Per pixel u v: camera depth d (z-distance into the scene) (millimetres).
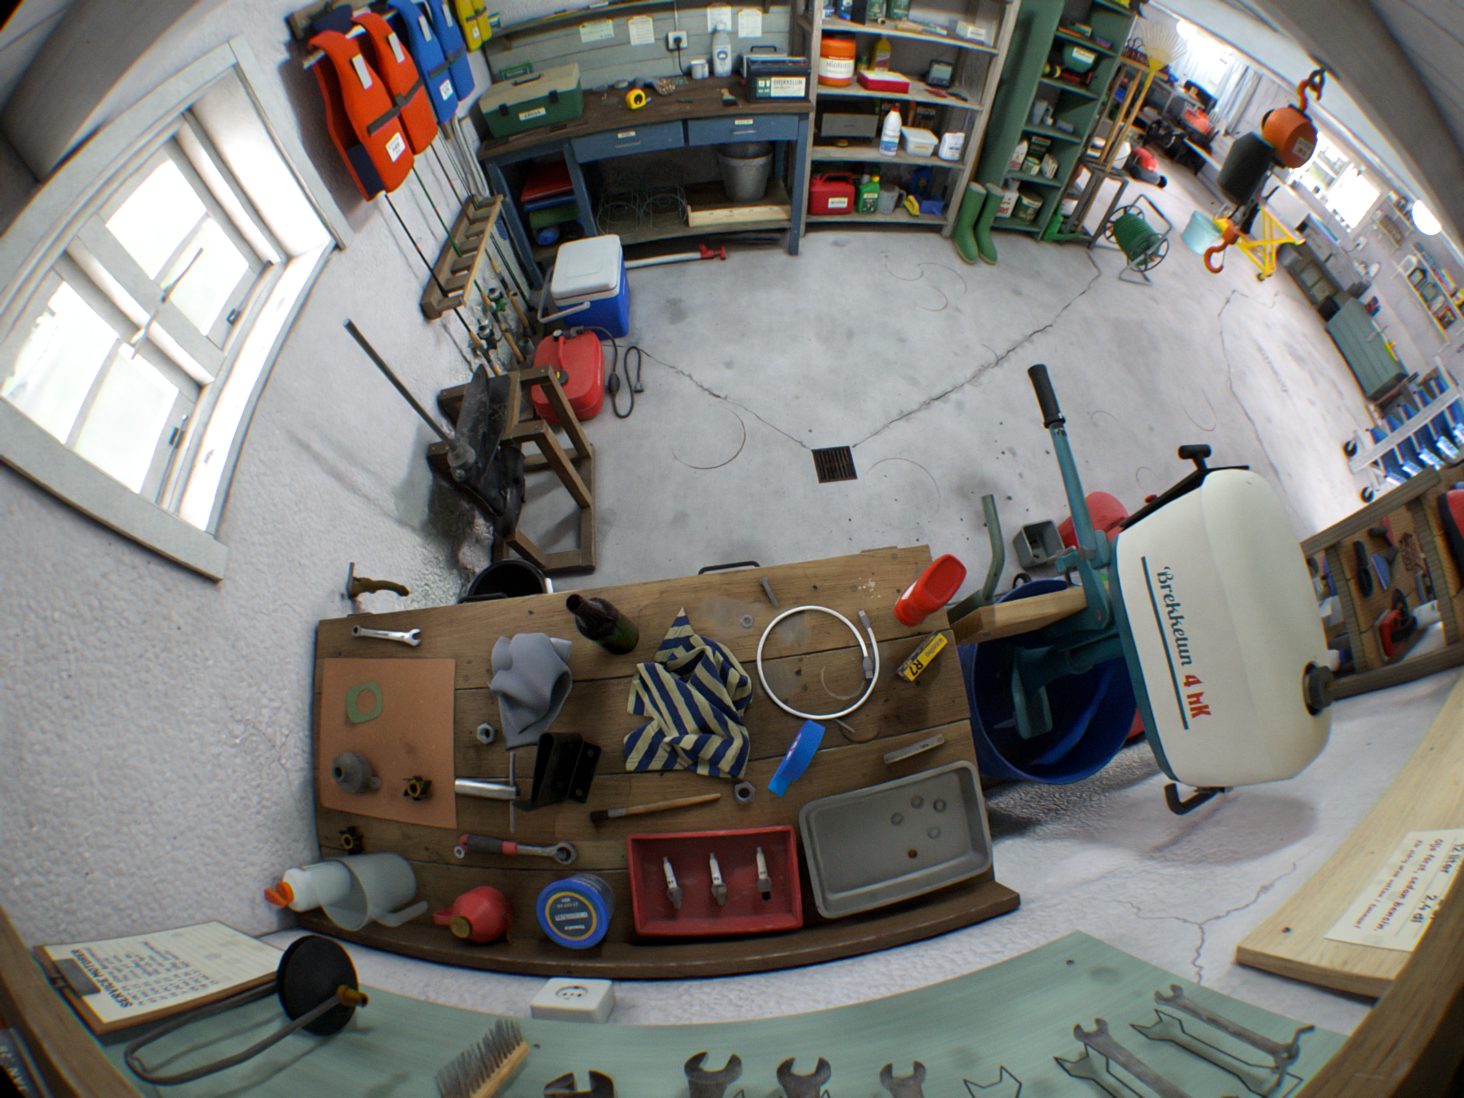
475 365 1650
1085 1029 210
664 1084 251
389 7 596
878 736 716
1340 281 2242
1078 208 2203
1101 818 789
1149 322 2271
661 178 2121
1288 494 1858
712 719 695
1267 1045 78
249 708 555
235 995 195
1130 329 2230
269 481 670
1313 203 2296
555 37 1383
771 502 1809
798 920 586
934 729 716
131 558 349
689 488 1831
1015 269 2354
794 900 609
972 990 330
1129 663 627
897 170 2345
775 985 478
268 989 197
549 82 1330
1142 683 594
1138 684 605
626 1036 327
